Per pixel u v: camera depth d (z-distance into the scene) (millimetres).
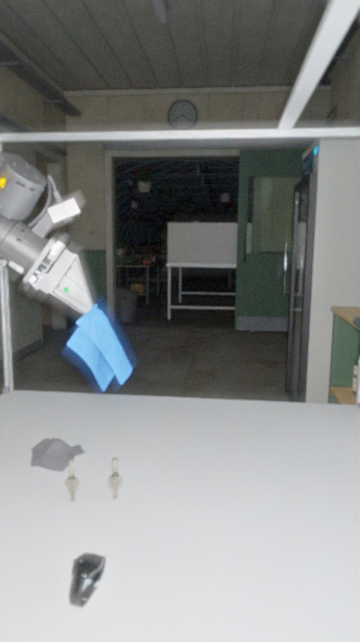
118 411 1438
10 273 4609
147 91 6075
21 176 634
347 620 658
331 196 2555
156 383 4105
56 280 694
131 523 877
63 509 921
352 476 1056
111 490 991
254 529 862
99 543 819
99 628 642
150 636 630
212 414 1419
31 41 4646
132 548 807
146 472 1067
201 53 4919
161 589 714
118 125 6189
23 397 1557
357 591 712
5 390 1589
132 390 3913
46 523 875
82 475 1052
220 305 8832
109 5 3911
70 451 1118
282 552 799
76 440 1232
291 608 679
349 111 3872
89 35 4498
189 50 4842
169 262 7039
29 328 5096
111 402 1516
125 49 4828
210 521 885
